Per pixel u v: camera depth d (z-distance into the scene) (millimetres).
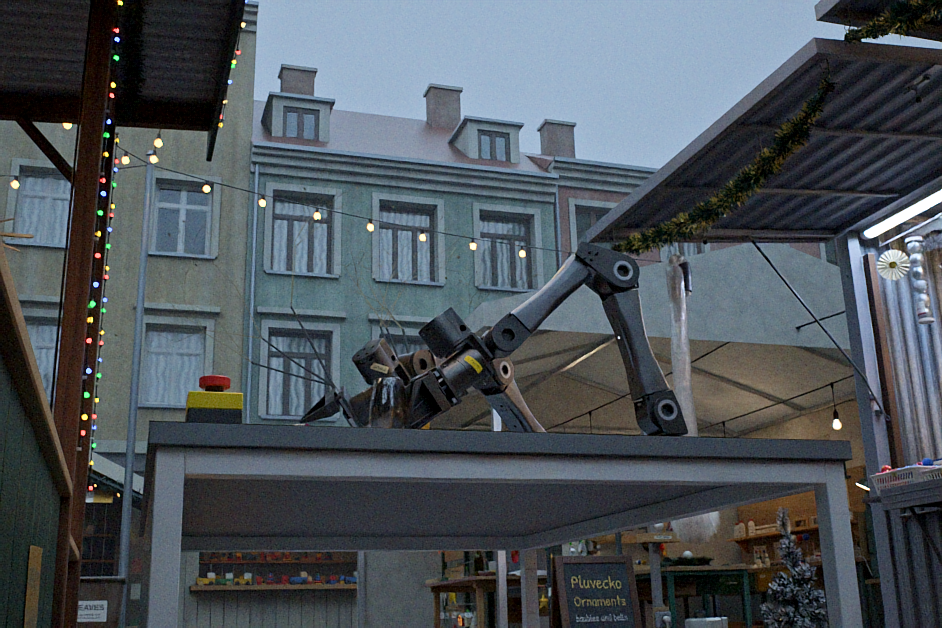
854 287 4566
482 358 1813
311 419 2021
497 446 1342
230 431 1248
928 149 3814
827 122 3455
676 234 3697
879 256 4747
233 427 1250
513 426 2319
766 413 9937
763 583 8487
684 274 4204
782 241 4588
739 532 9993
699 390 9775
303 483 1576
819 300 6871
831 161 3792
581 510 2067
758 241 4548
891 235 4824
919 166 3941
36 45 3503
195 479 1508
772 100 3230
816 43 2885
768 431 10118
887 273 4567
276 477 1270
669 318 6472
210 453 1243
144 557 2359
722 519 10354
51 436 1788
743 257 6779
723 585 9053
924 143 3739
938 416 4598
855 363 4523
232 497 1721
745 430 10395
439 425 9672
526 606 2588
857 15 2888
